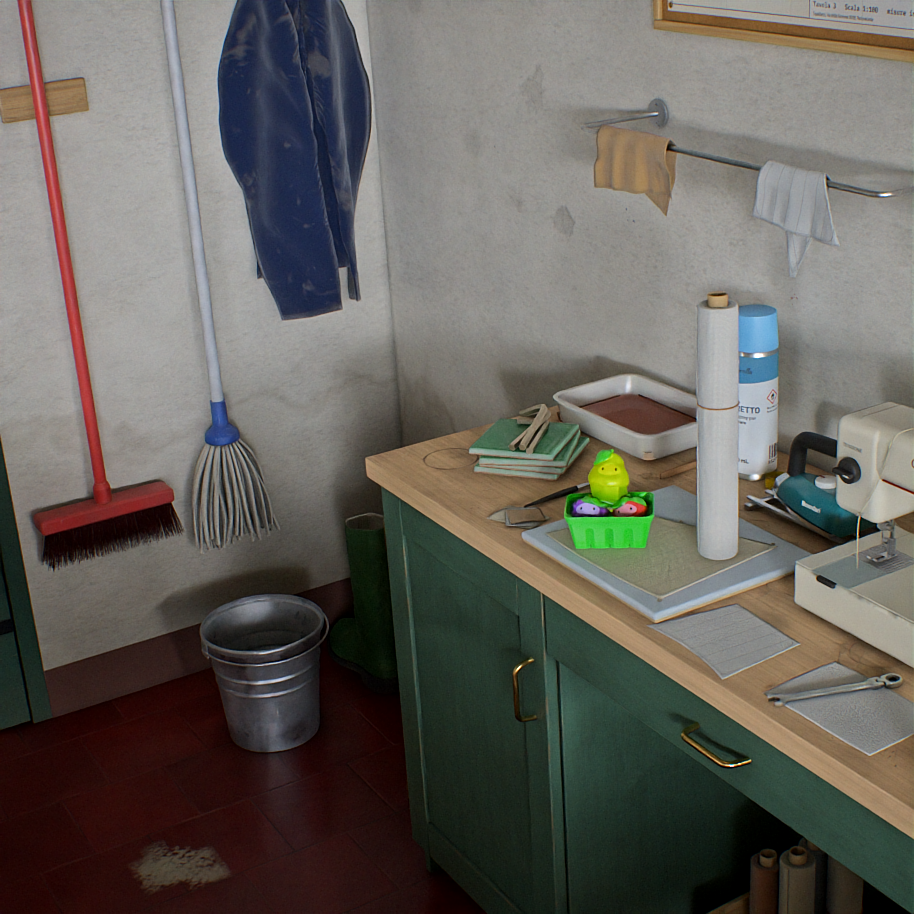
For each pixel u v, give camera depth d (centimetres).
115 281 303.7
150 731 317.4
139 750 311.1
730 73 223.1
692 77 230.7
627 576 195.7
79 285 300.4
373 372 338.9
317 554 345.4
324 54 301.3
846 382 217.9
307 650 301.8
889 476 174.3
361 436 342.1
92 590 320.7
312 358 330.4
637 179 221.3
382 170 324.1
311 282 311.6
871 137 202.3
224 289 315.7
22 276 294.3
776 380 219.8
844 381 218.2
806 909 215.8
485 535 213.2
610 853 226.8
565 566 202.4
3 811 294.2
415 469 236.0
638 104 243.6
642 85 241.5
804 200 192.8
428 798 257.7
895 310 206.3
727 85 224.3
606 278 262.9
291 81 296.6
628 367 263.7
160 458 319.6
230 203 310.9
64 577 316.7
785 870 214.0
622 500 202.9
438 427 330.5
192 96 300.5
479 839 244.0
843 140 206.9
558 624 203.9
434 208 308.8
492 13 273.4
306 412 333.5
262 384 326.3
